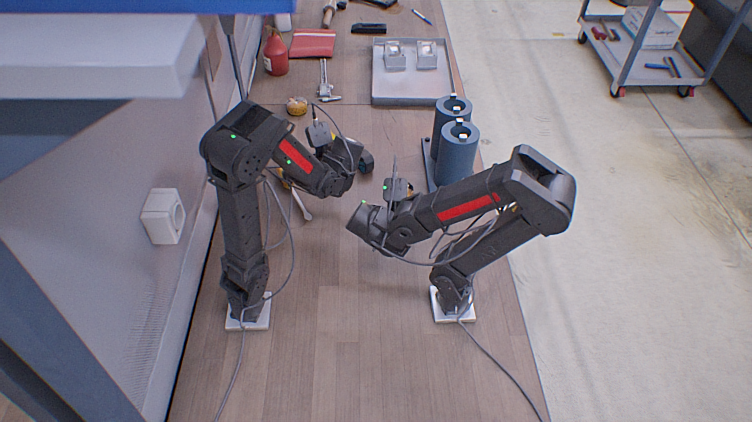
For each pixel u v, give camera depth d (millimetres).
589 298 2106
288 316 1017
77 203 624
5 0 334
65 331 572
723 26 3052
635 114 2995
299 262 1110
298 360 953
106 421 687
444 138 1146
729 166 2688
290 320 1011
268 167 1000
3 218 485
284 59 1588
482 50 3479
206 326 999
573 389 1837
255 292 930
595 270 2206
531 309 2066
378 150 1373
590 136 2846
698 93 3156
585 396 1819
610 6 3970
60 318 563
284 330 995
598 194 2529
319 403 897
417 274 1092
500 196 756
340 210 1219
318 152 1086
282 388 915
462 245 898
